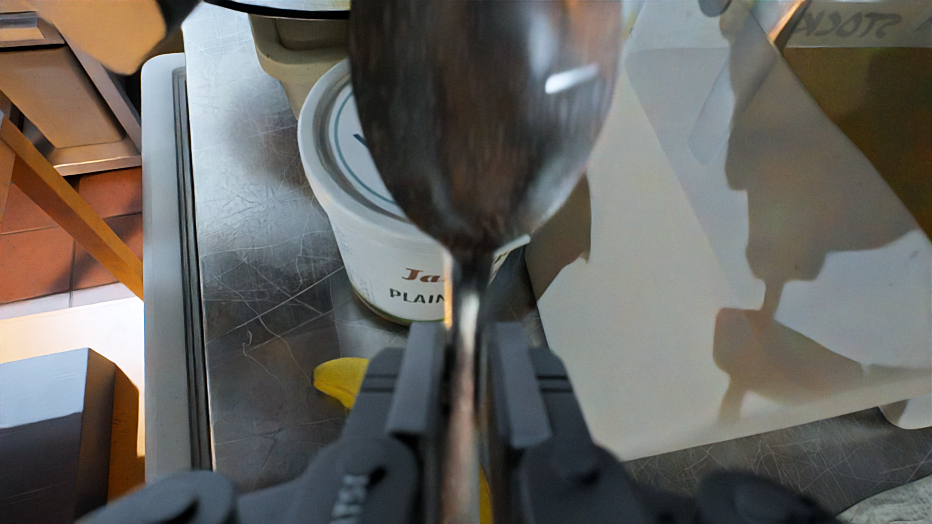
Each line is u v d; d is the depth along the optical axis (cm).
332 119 23.5
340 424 29.1
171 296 50.0
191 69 41.5
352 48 7.3
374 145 7.8
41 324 95.1
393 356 8.9
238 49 43.5
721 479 5.4
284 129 39.7
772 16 13.4
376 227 20.5
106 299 120.9
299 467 27.6
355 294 33.4
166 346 47.4
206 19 44.9
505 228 8.1
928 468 33.2
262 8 32.8
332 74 24.5
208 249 33.5
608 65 7.2
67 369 82.6
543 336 33.9
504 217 8.2
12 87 107.8
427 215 8.1
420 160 8.3
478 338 8.2
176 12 5.3
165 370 46.3
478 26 7.9
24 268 121.8
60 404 79.8
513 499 6.1
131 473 85.0
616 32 7.0
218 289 32.1
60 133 121.5
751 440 32.4
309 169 21.4
